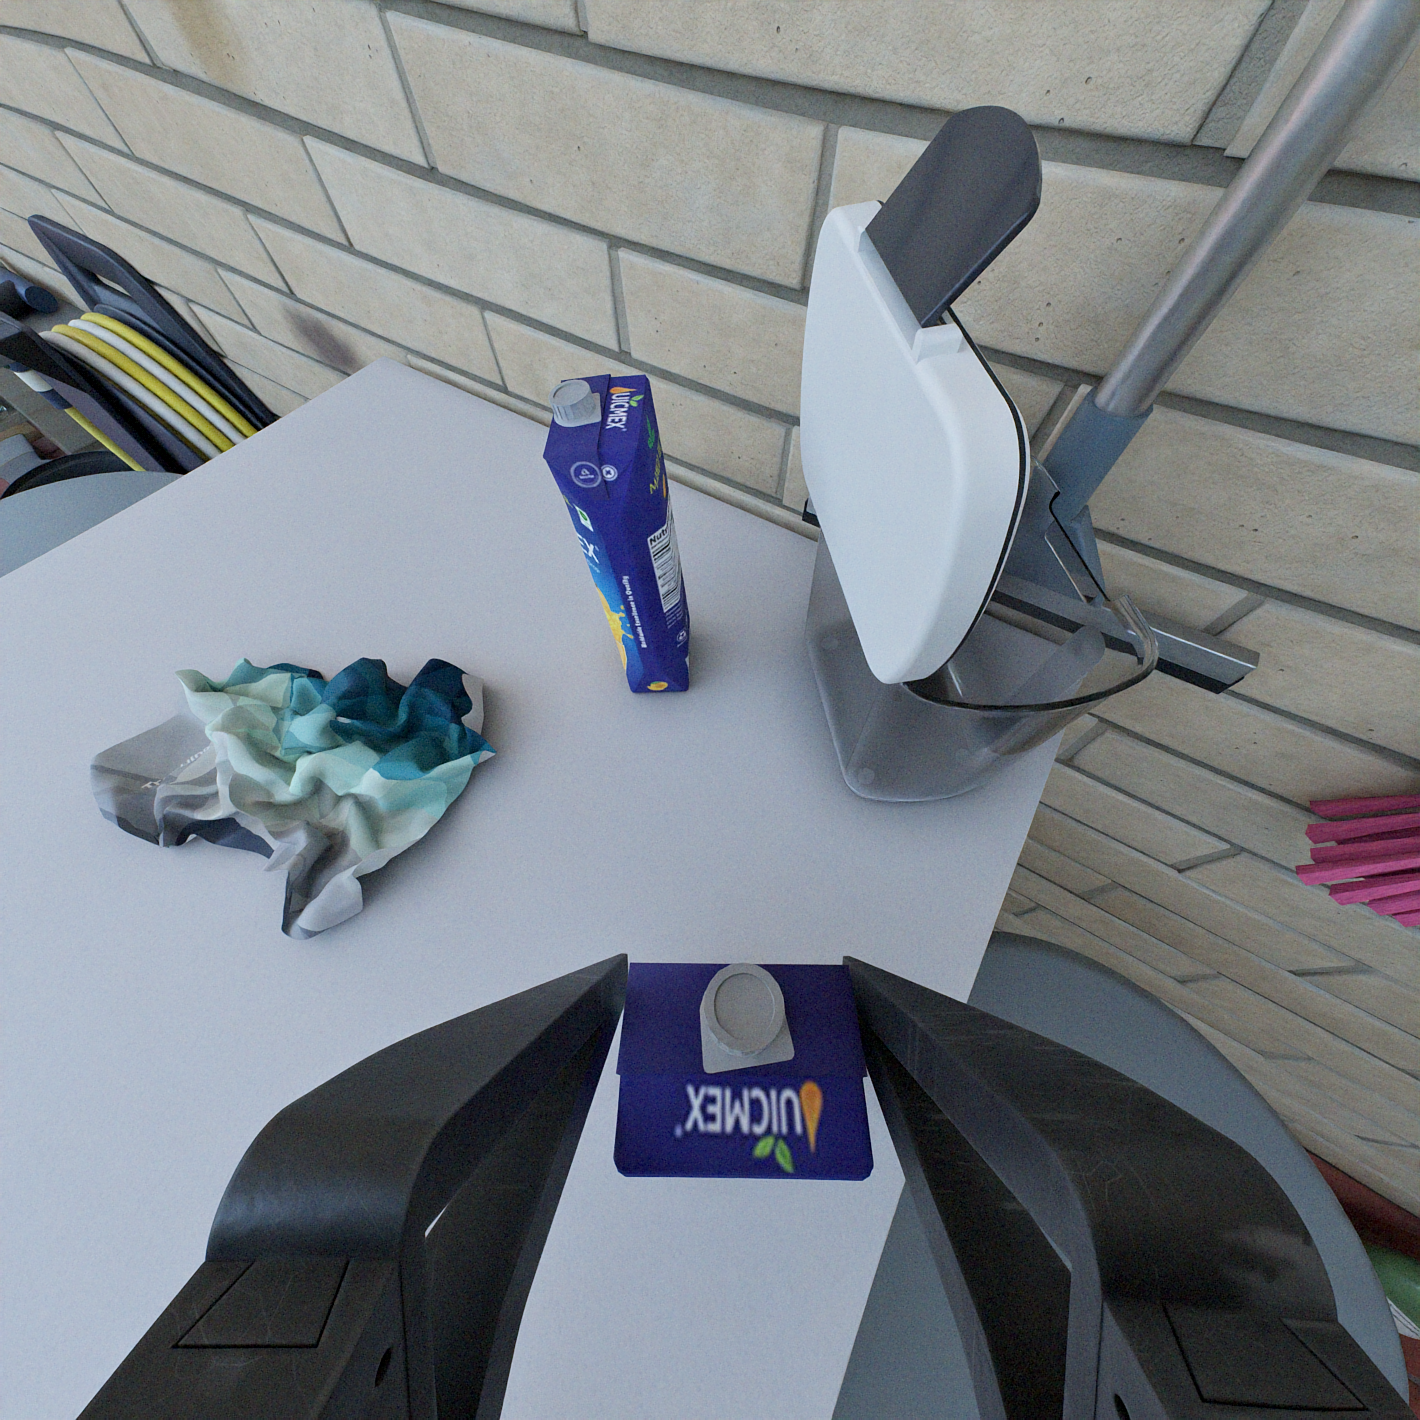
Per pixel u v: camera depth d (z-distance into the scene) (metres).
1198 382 0.230
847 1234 0.215
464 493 0.417
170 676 0.340
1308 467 0.233
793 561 0.382
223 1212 0.058
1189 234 0.204
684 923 0.270
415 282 0.432
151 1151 0.231
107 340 0.715
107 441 1.092
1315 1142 0.712
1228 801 0.380
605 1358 0.201
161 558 0.386
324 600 0.368
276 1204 0.058
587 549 0.240
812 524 0.365
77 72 0.469
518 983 0.257
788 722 0.322
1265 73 0.176
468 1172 0.067
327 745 0.283
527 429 0.453
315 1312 0.053
